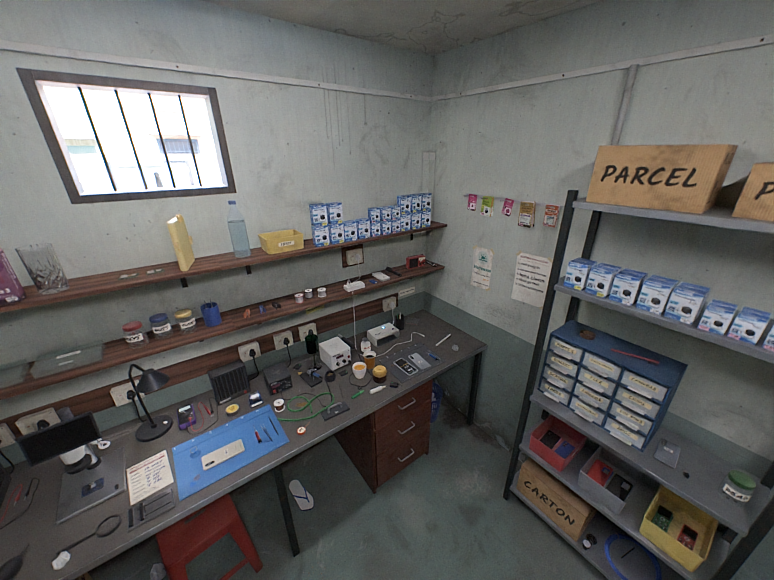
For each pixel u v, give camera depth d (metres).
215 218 1.529
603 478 1.572
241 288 1.711
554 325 1.761
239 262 1.462
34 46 1.038
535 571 1.639
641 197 1.072
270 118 1.535
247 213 1.609
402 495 2.002
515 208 1.777
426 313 2.624
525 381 2.019
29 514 1.173
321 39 1.561
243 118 1.468
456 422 2.540
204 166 5.450
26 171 1.122
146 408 1.613
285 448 1.433
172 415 1.612
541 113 1.540
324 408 1.625
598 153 1.134
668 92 1.164
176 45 1.252
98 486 1.252
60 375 1.207
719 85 1.061
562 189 1.548
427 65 1.969
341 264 2.052
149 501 1.205
